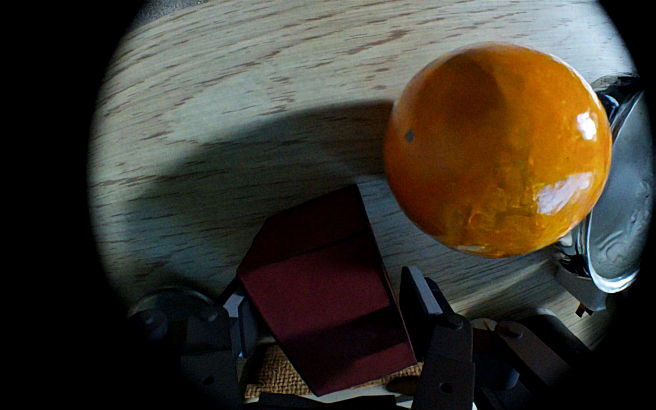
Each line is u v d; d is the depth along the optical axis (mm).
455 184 64
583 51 133
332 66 116
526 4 121
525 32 125
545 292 177
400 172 77
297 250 85
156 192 117
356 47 115
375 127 126
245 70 110
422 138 68
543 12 124
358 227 87
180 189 119
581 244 101
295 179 127
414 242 147
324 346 93
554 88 57
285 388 114
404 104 77
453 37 121
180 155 115
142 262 124
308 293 85
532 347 64
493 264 160
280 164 124
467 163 61
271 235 104
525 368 58
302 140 122
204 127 114
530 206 59
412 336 94
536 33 126
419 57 121
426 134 67
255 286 82
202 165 118
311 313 88
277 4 105
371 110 124
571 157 55
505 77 59
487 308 170
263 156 121
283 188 127
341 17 111
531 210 59
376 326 94
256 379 118
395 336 98
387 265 148
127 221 118
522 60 61
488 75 61
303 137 122
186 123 112
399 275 151
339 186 131
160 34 100
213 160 118
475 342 74
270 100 115
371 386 116
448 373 52
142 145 110
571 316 193
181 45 103
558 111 55
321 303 87
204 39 104
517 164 57
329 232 90
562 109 55
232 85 111
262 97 115
